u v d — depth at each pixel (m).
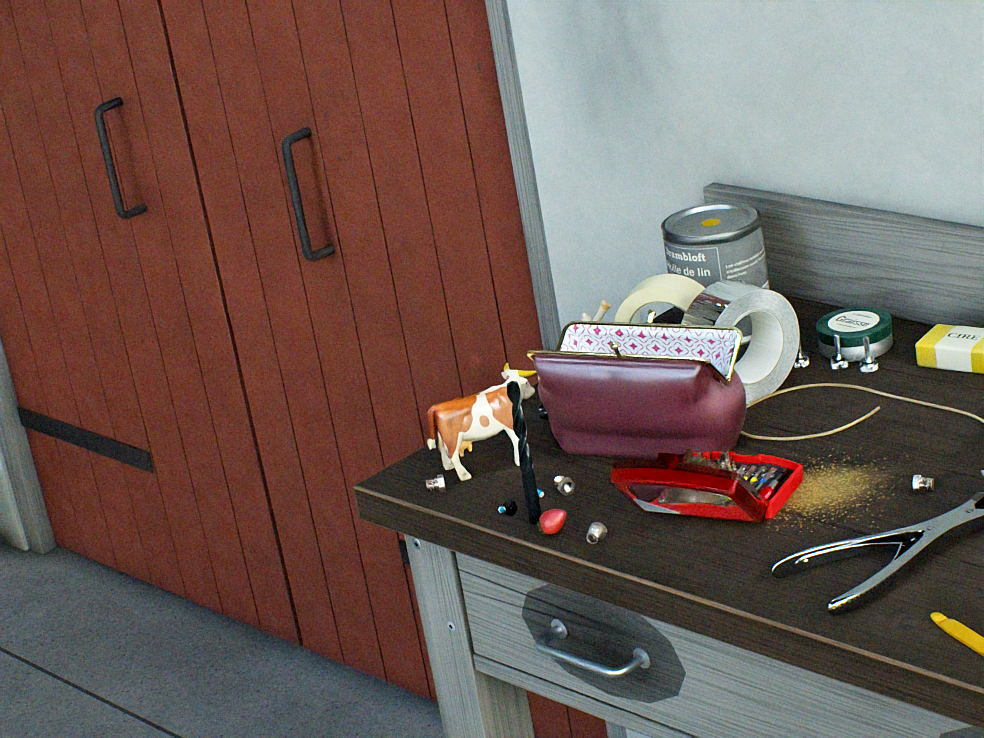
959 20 2.344
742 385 2.294
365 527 3.583
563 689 2.309
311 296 3.444
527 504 2.223
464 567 2.350
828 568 2.058
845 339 2.445
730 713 2.132
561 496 2.277
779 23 2.523
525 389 2.369
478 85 2.986
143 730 3.719
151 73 3.524
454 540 2.283
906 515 2.123
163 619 4.062
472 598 2.361
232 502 3.845
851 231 2.539
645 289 2.444
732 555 2.110
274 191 3.408
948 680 1.858
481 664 2.397
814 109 2.535
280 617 3.879
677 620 2.080
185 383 3.806
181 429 3.874
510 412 2.339
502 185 3.029
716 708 2.144
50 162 3.847
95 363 4.000
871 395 2.372
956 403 2.322
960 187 2.429
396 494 2.342
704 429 2.273
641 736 3.213
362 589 3.659
